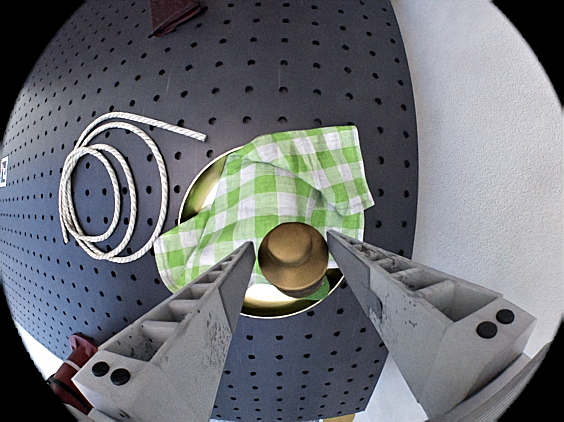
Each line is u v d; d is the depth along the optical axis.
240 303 0.087
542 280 0.118
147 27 0.244
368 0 0.270
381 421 0.432
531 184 0.147
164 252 0.261
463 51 0.208
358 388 0.369
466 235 0.286
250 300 0.314
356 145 0.298
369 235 0.323
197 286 0.068
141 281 0.302
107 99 0.258
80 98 0.247
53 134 0.246
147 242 0.296
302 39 0.277
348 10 0.273
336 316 0.336
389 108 0.302
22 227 0.253
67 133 0.253
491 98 0.189
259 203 0.228
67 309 0.292
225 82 0.278
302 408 0.370
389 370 0.482
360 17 0.276
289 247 0.118
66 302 0.290
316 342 0.340
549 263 0.110
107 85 0.253
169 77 0.267
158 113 0.274
